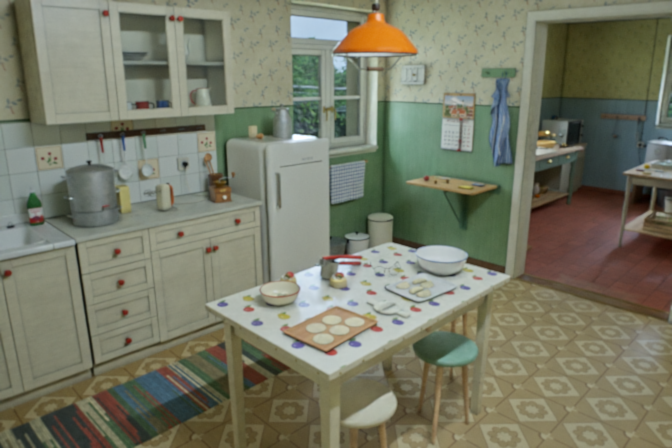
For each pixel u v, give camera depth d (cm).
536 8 386.2
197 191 379.2
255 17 386.2
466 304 219.4
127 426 253.4
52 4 262.9
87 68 282.0
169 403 272.2
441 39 449.6
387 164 520.8
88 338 290.6
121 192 316.9
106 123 323.6
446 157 469.4
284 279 230.8
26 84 285.8
